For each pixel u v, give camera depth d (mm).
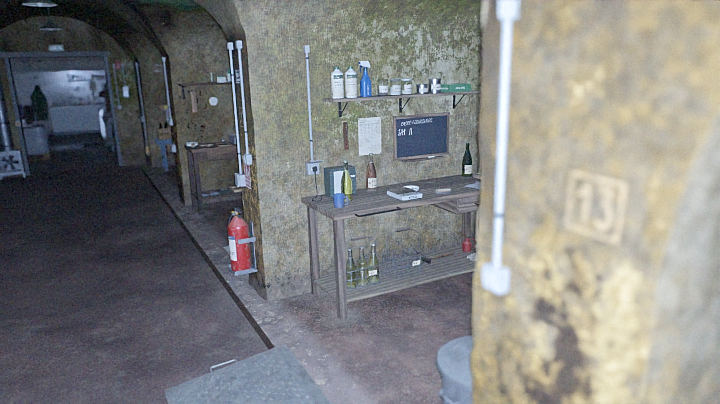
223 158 6632
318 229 4152
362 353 3304
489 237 1643
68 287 4678
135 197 8032
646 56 1109
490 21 1510
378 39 4042
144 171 9783
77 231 6357
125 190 8537
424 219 4629
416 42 4206
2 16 8383
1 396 3102
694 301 1246
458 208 4022
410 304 3966
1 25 9042
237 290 4308
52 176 9911
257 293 4239
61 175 9986
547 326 1471
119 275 4924
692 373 1317
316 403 2811
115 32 9206
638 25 1116
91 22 9645
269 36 3643
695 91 1032
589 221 1297
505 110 1464
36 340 3752
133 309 4203
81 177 9733
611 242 1249
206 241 5578
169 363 3406
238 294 4231
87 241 5961
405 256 4616
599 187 1257
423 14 4084
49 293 4559
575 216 1333
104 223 6668
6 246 5864
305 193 4035
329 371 3117
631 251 1206
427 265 4354
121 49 10397
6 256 5535
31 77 16695
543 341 1492
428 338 3465
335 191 3954
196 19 6181
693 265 1206
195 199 6973
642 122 1137
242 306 4073
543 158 1400
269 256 4007
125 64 10478
